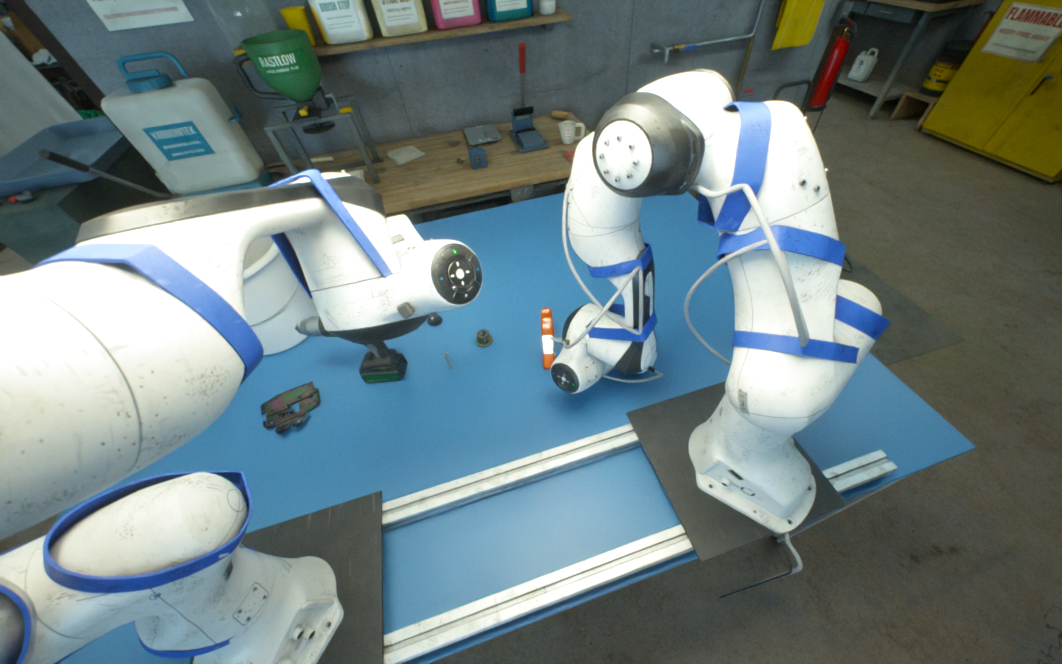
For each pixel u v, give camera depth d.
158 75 1.329
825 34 2.196
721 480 0.663
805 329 0.374
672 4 1.874
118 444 0.168
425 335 1.049
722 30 2.025
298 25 1.453
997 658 1.197
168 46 1.499
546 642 1.292
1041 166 2.851
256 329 0.945
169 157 1.443
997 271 2.316
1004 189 2.882
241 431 0.885
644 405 0.863
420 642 0.577
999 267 2.337
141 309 0.184
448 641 0.576
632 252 0.561
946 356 1.940
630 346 0.660
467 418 0.870
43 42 1.401
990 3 3.198
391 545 0.705
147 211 0.214
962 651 1.212
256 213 0.274
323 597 0.586
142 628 0.414
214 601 0.420
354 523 0.691
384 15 1.495
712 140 0.373
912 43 3.354
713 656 1.242
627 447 0.784
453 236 1.358
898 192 2.945
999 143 3.036
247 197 0.270
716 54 2.106
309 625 0.565
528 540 0.696
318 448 0.844
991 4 3.194
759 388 0.413
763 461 0.606
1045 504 1.471
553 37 1.835
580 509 0.725
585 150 0.487
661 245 1.248
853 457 0.757
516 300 1.118
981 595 1.302
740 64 2.184
